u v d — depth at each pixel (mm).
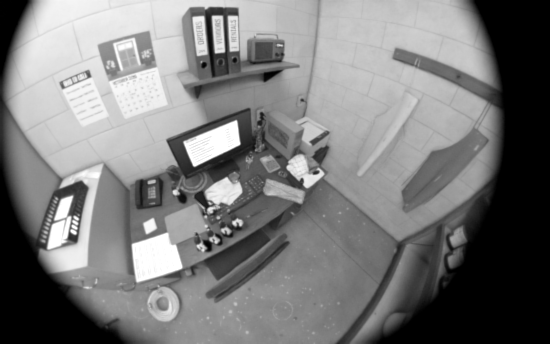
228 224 676
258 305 627
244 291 728
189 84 540
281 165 1034
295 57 1153
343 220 1189
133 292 541
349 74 1040
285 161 1065
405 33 544
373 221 1092
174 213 698
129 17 434
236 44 566
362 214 1195
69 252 192
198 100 870
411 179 727
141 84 622
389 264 667
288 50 1072
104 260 284
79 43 338
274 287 750
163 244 538
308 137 1309
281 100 1320
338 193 1478
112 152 659
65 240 197
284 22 916
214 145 834
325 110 1391
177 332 367
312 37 1145
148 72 617
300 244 1056
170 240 562
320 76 1307
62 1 193
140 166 819
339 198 1420
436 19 334
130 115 652
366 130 1049
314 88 1423
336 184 1508
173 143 663
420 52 506
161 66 646
